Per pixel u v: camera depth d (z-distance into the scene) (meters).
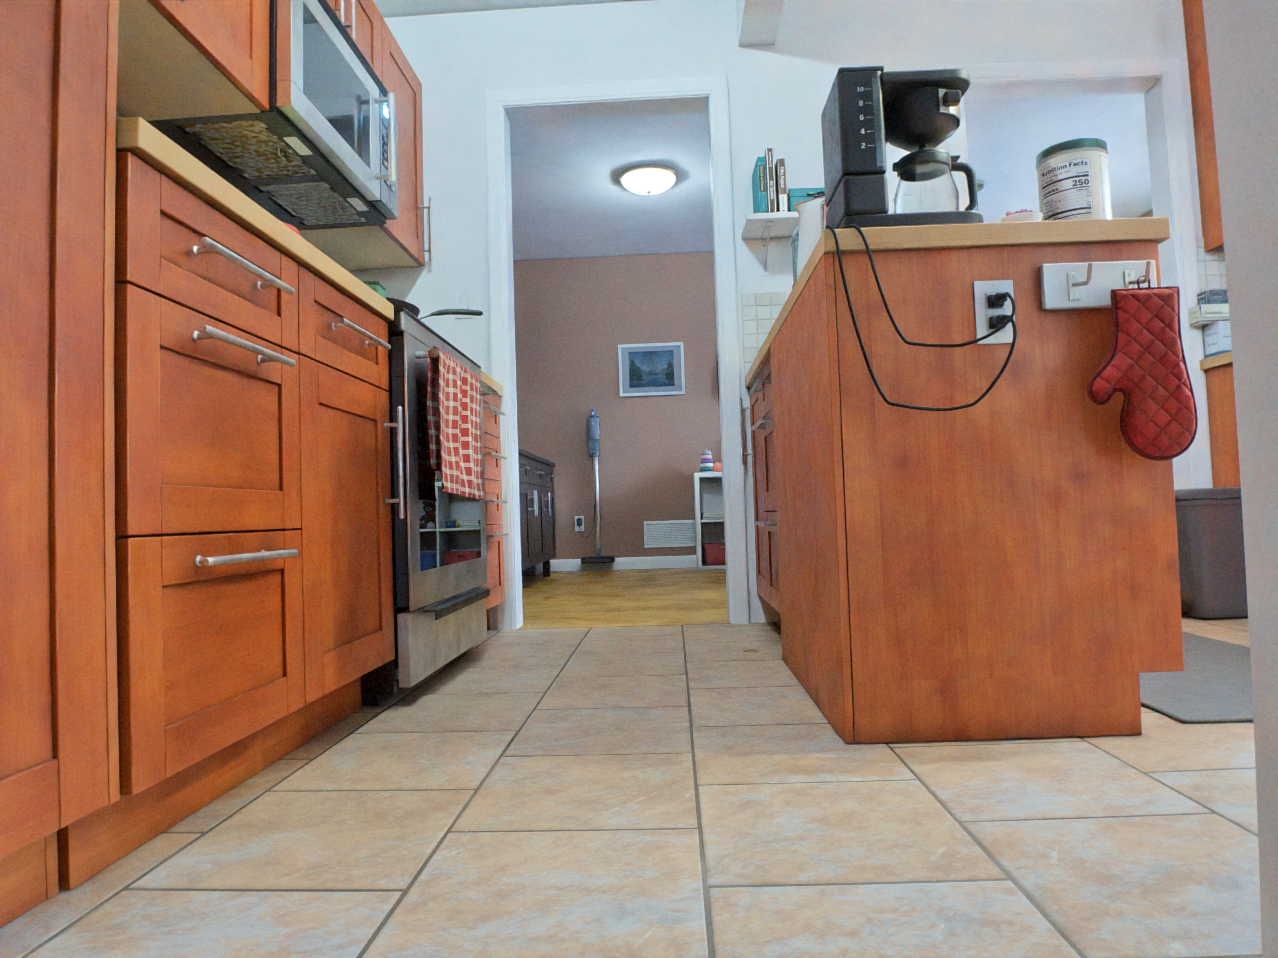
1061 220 1.416
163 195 1.013
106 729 0.890
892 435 1.426
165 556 0.996
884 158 1.480
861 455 1.427
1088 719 1.392
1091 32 3.017
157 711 0.966
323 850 1.024
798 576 1.881
